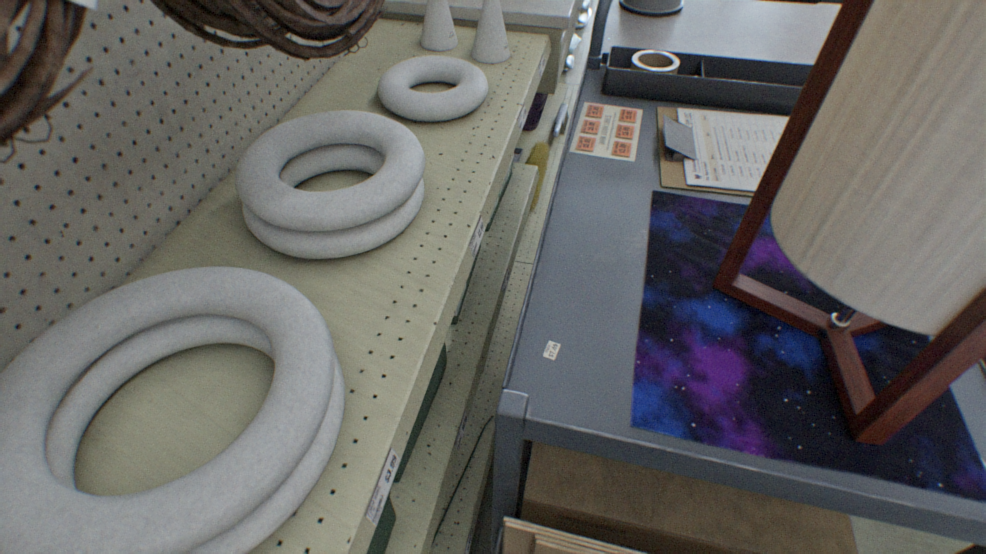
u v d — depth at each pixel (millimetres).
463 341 1024
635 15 3454
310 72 1003
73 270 602
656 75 911
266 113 897
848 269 421
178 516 388
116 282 661
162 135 691
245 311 534
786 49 3092
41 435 453
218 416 540
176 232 732
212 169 791
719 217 723
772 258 667
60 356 491
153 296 537
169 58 681
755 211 544
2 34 222
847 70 402
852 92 390
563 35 1224
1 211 519
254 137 874
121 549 377
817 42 3153
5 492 399
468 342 1022
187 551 399
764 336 585
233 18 469
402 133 738
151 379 570
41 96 246
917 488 472
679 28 3308
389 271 679
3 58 225
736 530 657
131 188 658
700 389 540
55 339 497
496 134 899
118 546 377
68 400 508
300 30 490
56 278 584
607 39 3205
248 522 431
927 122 340
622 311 612
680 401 531
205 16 440
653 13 3410
